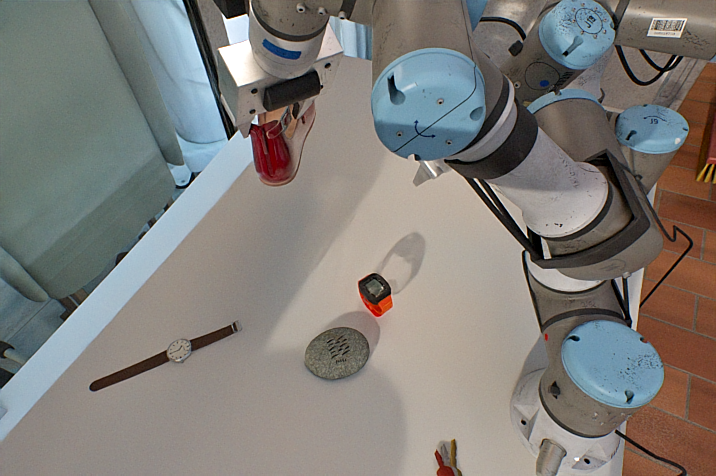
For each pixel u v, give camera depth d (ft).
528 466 2.171
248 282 2.820
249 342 2.588
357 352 2.438
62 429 2.382
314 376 2.455
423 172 2.180
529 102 1.703
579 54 1.492
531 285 2.094
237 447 2.276
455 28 0.923
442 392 2.375
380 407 2.346
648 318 5.100
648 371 1.714
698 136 6.631
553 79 1.593
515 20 5.661
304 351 2.539
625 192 1.230
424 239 2.941
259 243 2.990
